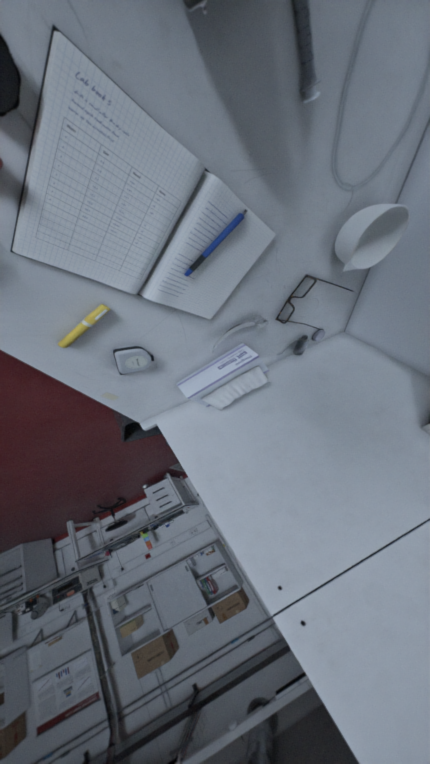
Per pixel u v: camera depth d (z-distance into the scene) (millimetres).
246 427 665
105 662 3300
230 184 319
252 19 219
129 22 194
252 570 469
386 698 353
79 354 432
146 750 2795
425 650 375
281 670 3008
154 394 640
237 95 254
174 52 215
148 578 3791
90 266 316
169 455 3473
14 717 2975
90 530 4395
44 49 188
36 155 222
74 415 1805
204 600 3308
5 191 238
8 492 2311
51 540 4392
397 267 545
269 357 751
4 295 309
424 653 373
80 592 3589
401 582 426
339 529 488
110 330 420
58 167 234
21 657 3405
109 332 422
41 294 327
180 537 4034
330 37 249
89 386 509
